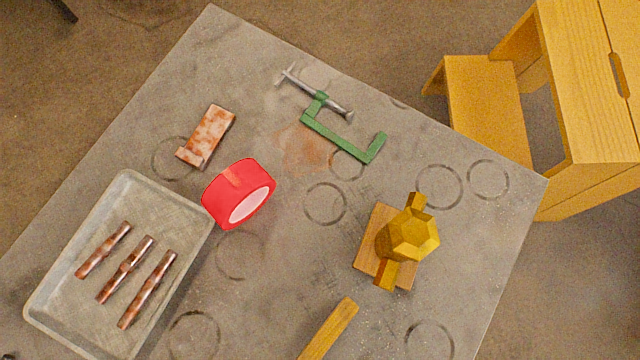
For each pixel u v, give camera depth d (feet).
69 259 1.967
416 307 1.966
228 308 1.957
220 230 2.074
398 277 1.962
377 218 2.051
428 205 2.124
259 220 2.092
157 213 2.091
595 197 4.099
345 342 1.915
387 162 2.196
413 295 1.984
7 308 1.948
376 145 2.180
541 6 3.610
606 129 3.246
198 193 2.133
